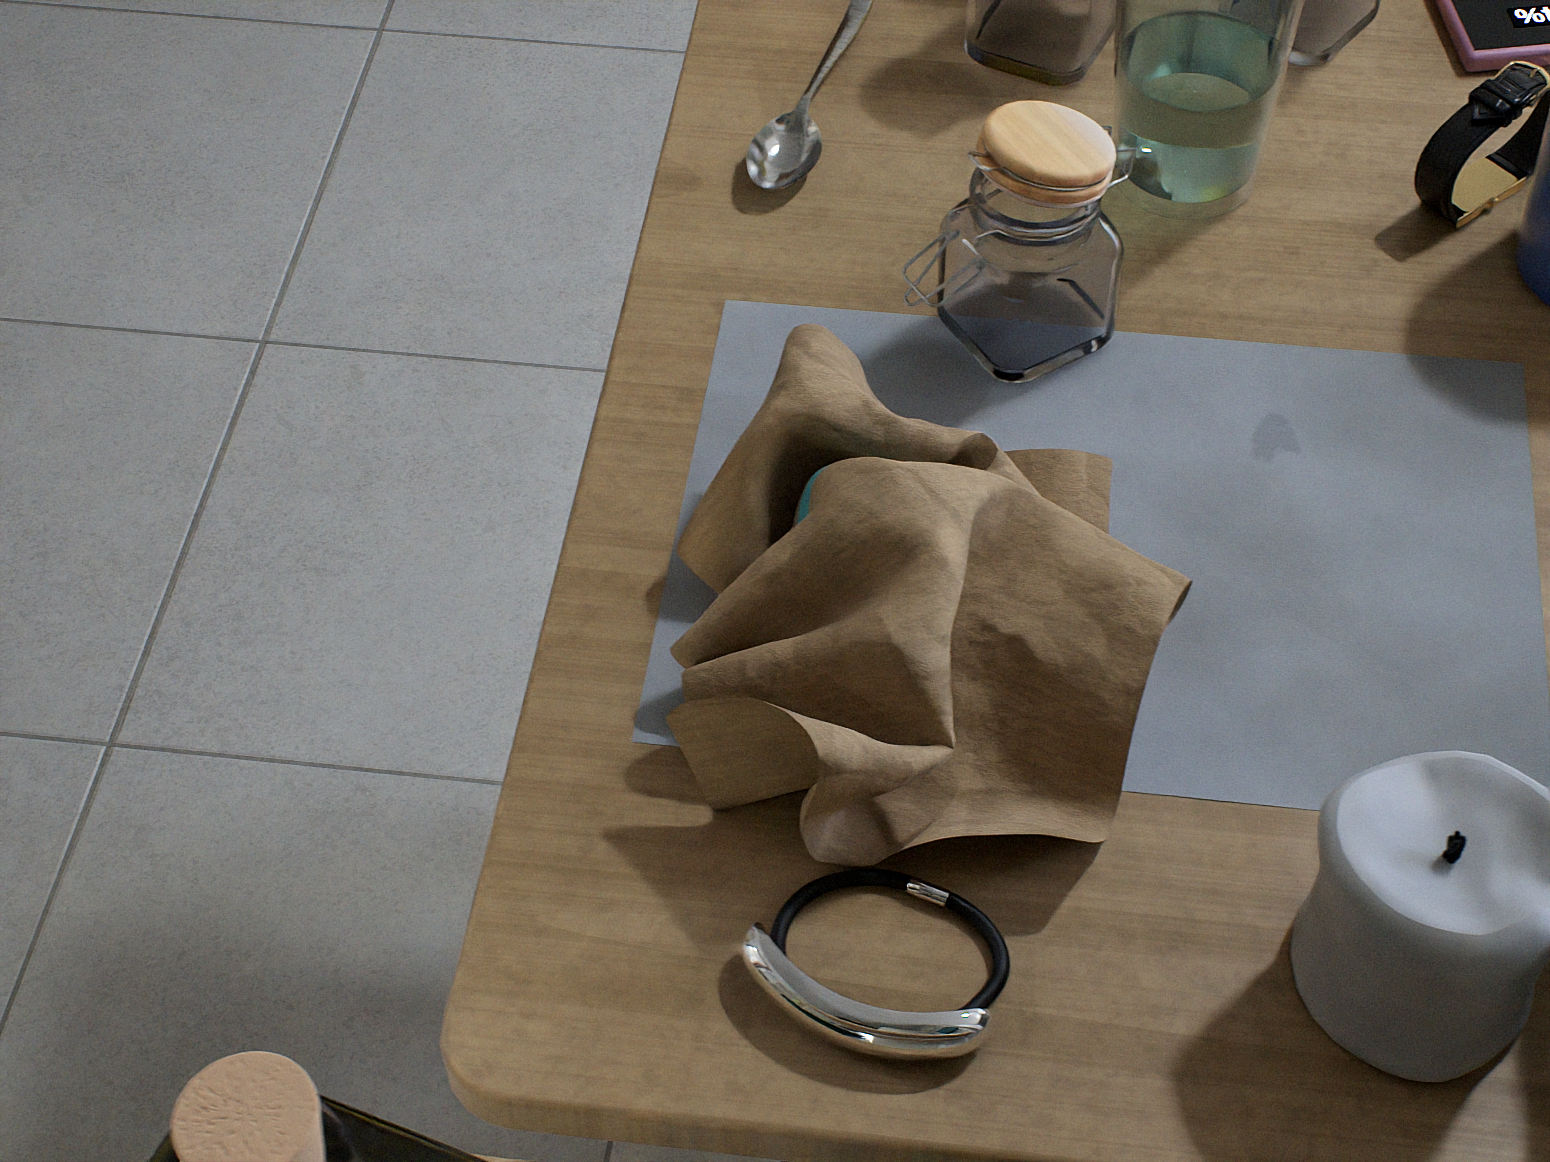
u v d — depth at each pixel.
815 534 0.787
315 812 1.698
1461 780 0.716
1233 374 0.918
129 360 1.980
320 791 1.709
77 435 1.929
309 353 1.982
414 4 2.269
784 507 0.846
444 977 1.613
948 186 0.988
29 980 1.617
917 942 0.765
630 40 2.230
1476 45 1.023
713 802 0.790
